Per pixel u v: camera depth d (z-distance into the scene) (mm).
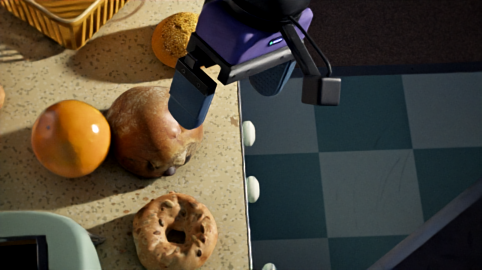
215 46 1089
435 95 2483
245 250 1294
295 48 1069
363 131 2435
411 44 2551
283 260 2285
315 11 2591
